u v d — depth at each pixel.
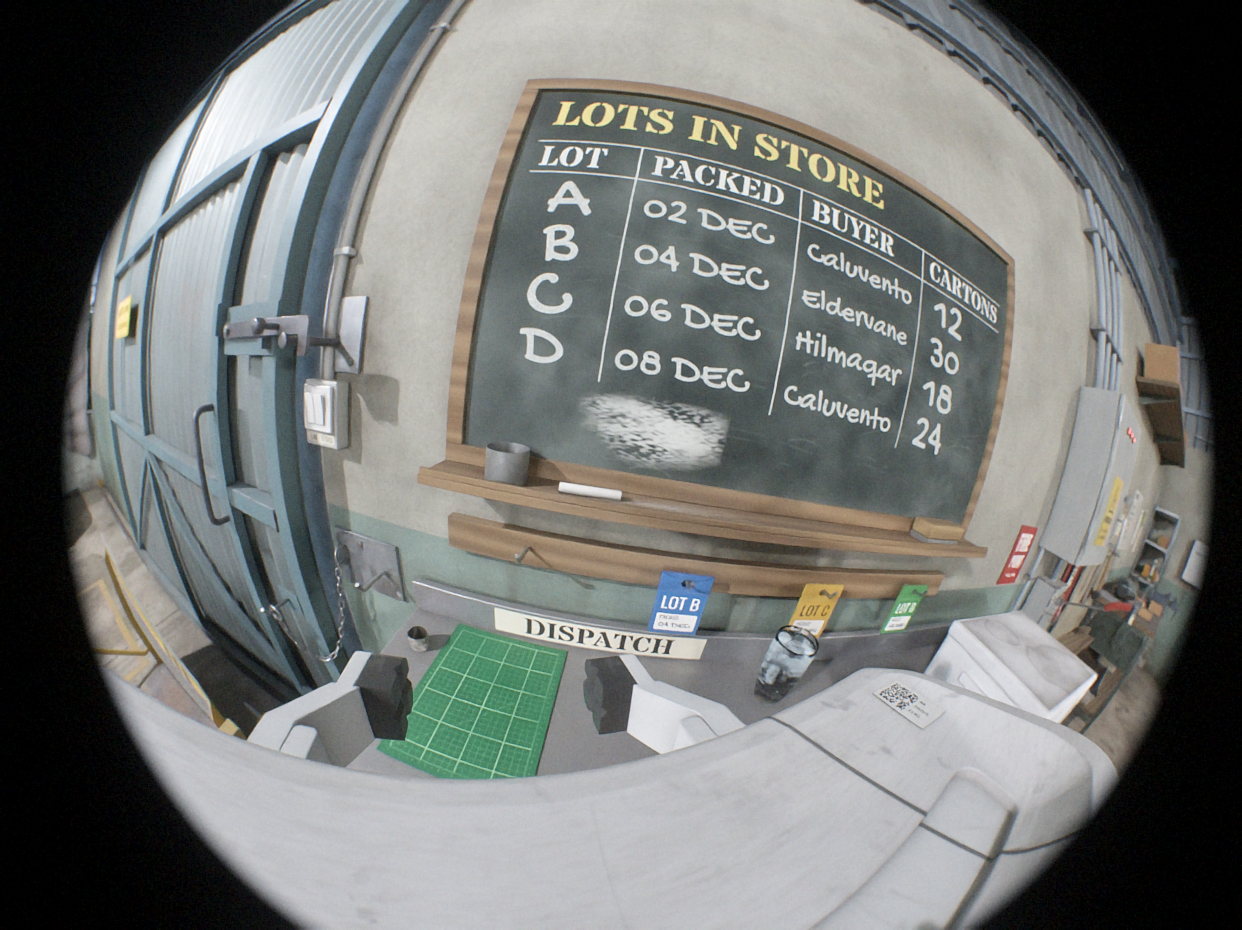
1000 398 0.452
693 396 0.465
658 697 0.070
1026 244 0.373
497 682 0.448
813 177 0.371
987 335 0.427
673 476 0.494
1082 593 0.679
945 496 0.513
